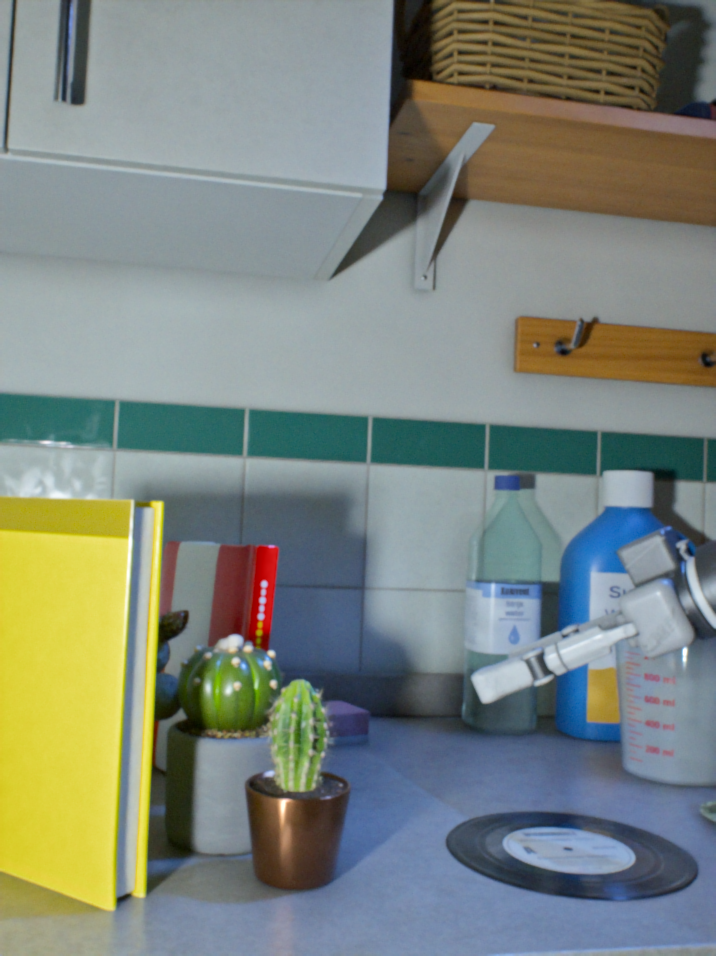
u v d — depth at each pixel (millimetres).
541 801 788
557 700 1072
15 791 585
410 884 594
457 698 1124
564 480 1181
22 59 763
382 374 1149
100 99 774
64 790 561
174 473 1088
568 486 1182
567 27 966
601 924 545
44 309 1076
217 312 1114
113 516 555
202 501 1093
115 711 542
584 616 1035
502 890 591
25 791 580
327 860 581
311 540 1116
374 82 820
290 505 1113
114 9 779
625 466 1198
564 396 1194
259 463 1108
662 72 1241
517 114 924
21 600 594
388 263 1157
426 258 1141
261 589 754
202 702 641
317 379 1134
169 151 783
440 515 1148
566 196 1145
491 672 488
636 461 1201
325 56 813
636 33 988
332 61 814
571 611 1050
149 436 1085
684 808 785
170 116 785
